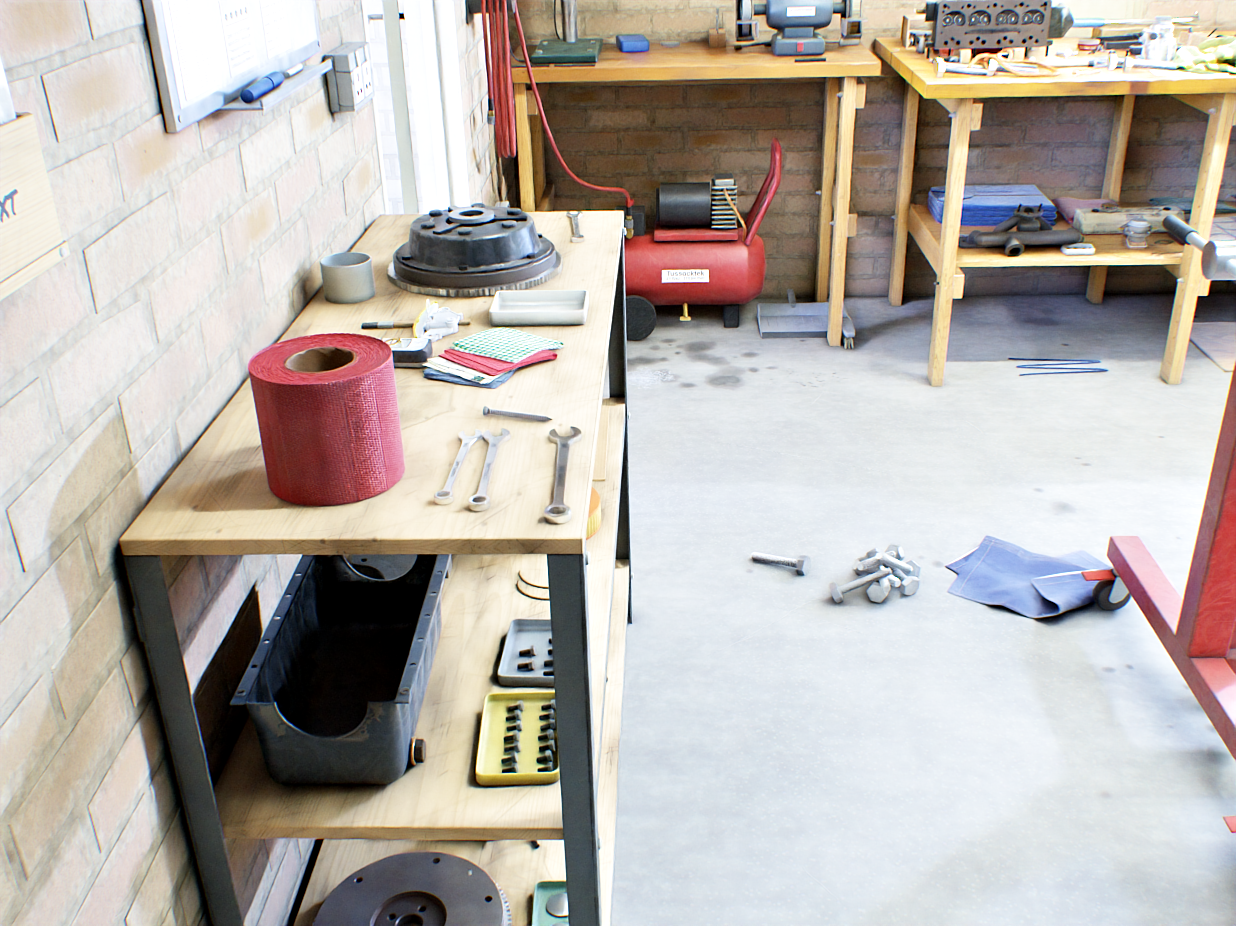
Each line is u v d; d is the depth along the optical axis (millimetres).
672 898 1859
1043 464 3134
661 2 3922
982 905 1832
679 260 3925
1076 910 1819
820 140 4104
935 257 3696
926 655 2404
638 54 3744
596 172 4177
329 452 1169
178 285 1313
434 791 1352
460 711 1479
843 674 2355
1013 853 1925
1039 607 2530
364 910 1631
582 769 1252
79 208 1094
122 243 1178
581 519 1159
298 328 1657
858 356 3835
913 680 2332
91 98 1116
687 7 3928
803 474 3116
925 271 4295
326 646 1590
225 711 1447
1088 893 1848
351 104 1894
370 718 1302
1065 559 2709
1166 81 3141
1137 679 2318
